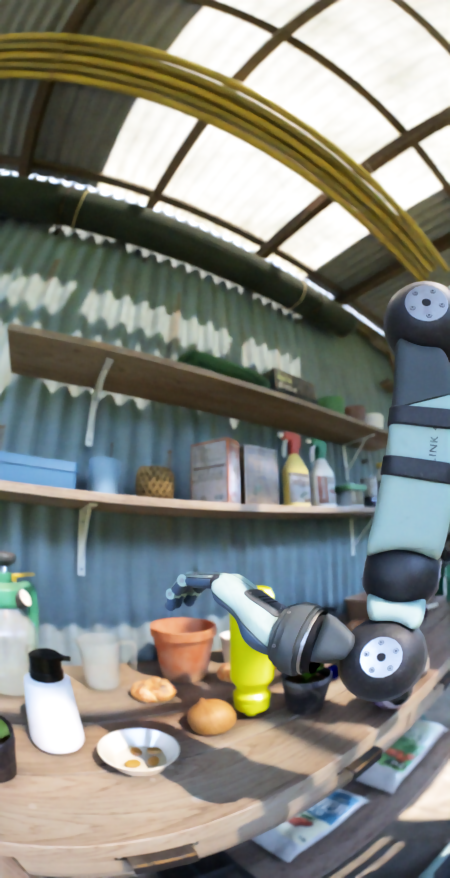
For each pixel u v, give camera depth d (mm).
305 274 1551
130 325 926
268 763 255
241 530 933
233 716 354
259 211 1161
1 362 666
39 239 799
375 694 147
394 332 234
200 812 161
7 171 753
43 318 762
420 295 207
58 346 586
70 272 848
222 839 153
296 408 930
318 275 1509
